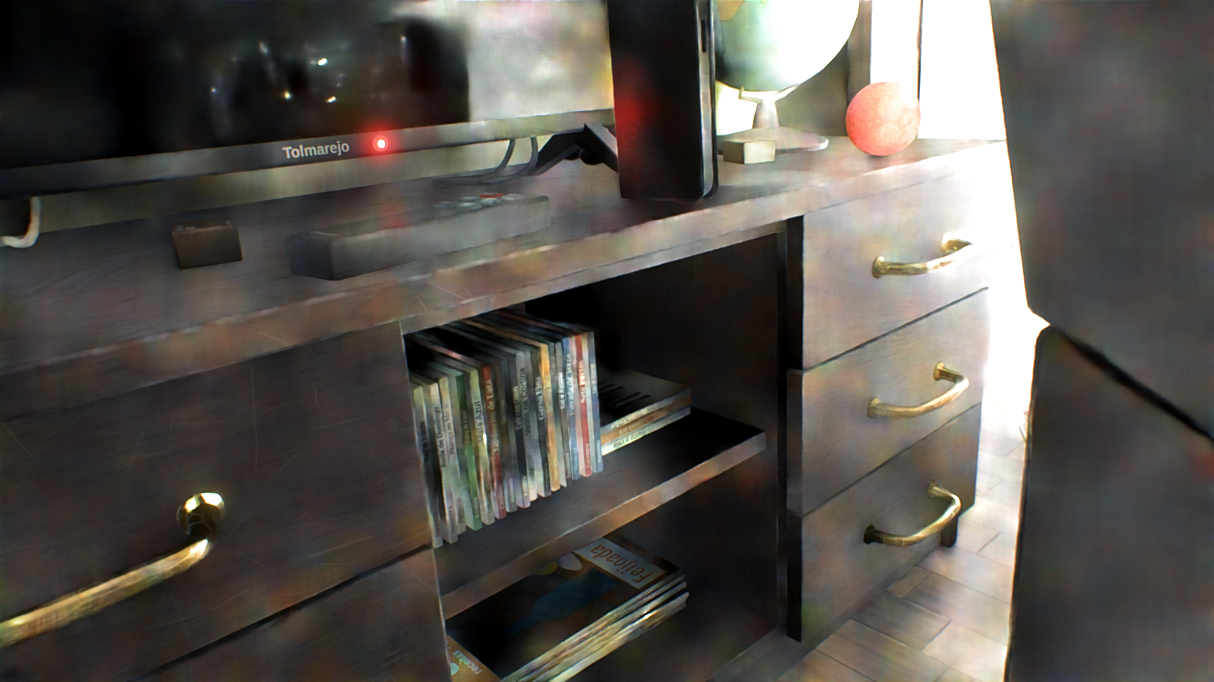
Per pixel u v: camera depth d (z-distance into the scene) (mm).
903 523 891
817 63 874
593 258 510
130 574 334
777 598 785
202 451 385
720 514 816
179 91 526
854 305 746
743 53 849
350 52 595
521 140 983
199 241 483
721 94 1202
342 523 440
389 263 452
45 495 345
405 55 623
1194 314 216
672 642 781
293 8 563
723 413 779
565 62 724
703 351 778
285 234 581
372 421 441
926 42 1176
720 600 838
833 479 776
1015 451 1274
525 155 991
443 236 477
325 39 581
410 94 632
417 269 443
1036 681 364
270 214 684
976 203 872
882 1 1073
